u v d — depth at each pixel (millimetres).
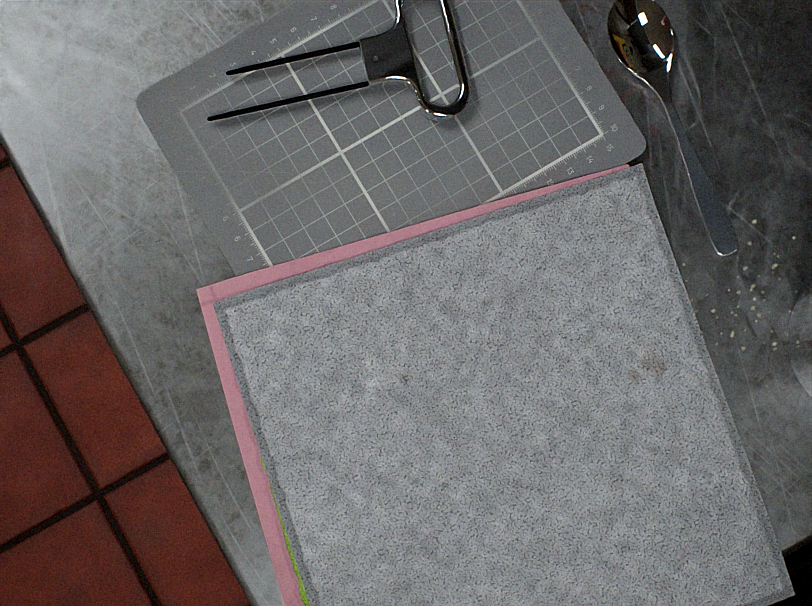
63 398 1537
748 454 684
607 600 669
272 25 701
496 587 668
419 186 693
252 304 679
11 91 698
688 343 685
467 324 683
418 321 682
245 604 1513
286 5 707
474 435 677
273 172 692
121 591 1512
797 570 1412
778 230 698
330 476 673
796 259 697
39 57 701
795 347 677
